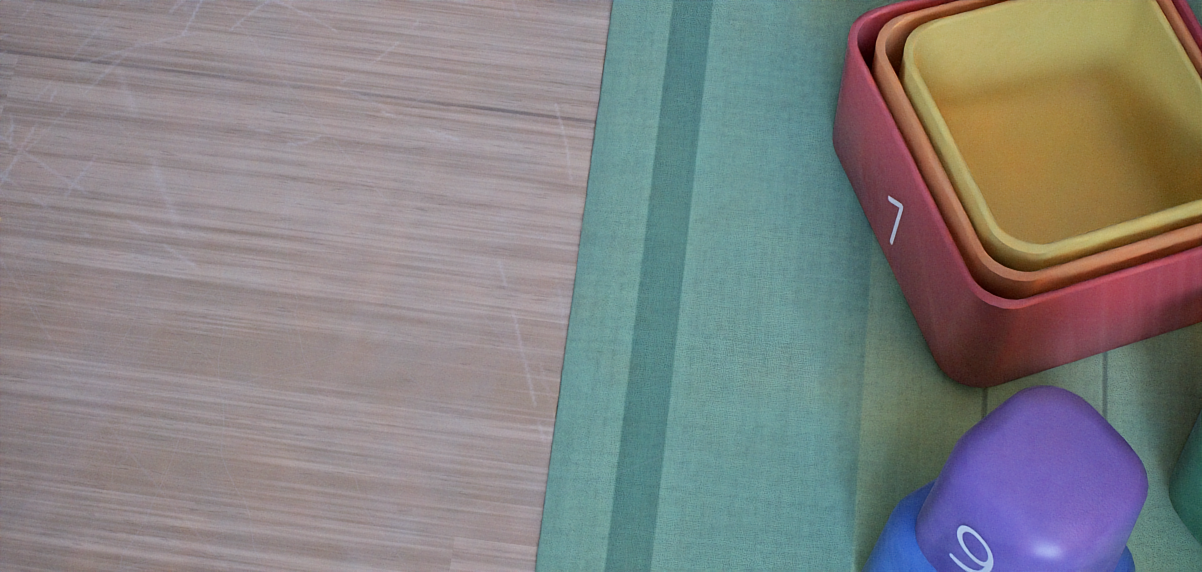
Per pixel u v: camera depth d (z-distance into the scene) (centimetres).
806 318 63.2
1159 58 62.8
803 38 67.9
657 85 66.8
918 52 62.2
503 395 62.0
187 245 63.8
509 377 62.3
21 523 59.3
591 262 63.9
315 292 63.3
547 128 66.3
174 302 62.9
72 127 65.5
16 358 61.7
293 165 65.3
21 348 61.9
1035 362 61.4
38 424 60.8
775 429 61.5
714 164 65.5
